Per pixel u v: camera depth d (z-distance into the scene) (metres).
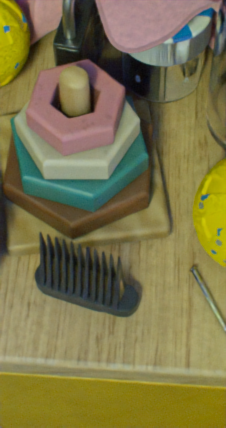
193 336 0.604
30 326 0.606
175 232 0.644
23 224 0.630
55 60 0.659
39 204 0.614
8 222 0.632
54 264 0.594
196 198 0.603
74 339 0.602
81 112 0.580
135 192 0.620
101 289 0.586
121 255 0.634
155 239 0.641
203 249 0.637
